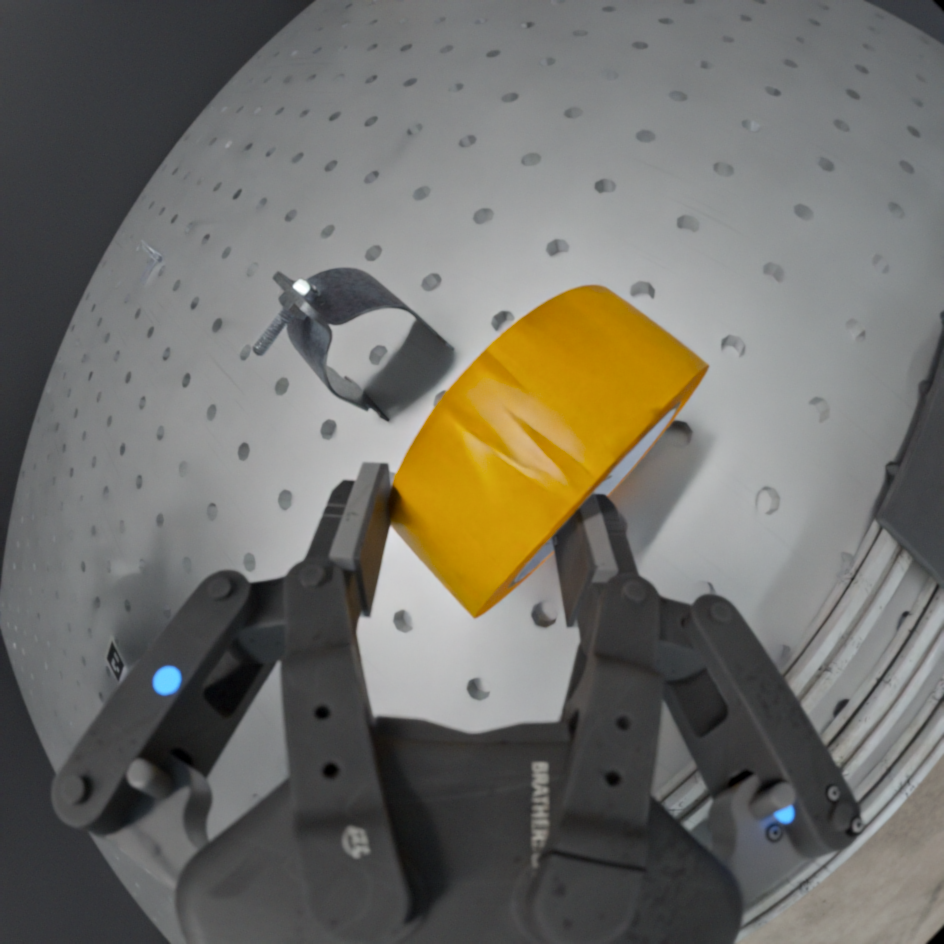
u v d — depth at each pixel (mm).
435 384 223
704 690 80
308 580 78
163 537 291
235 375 278
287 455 252
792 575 154
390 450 227
